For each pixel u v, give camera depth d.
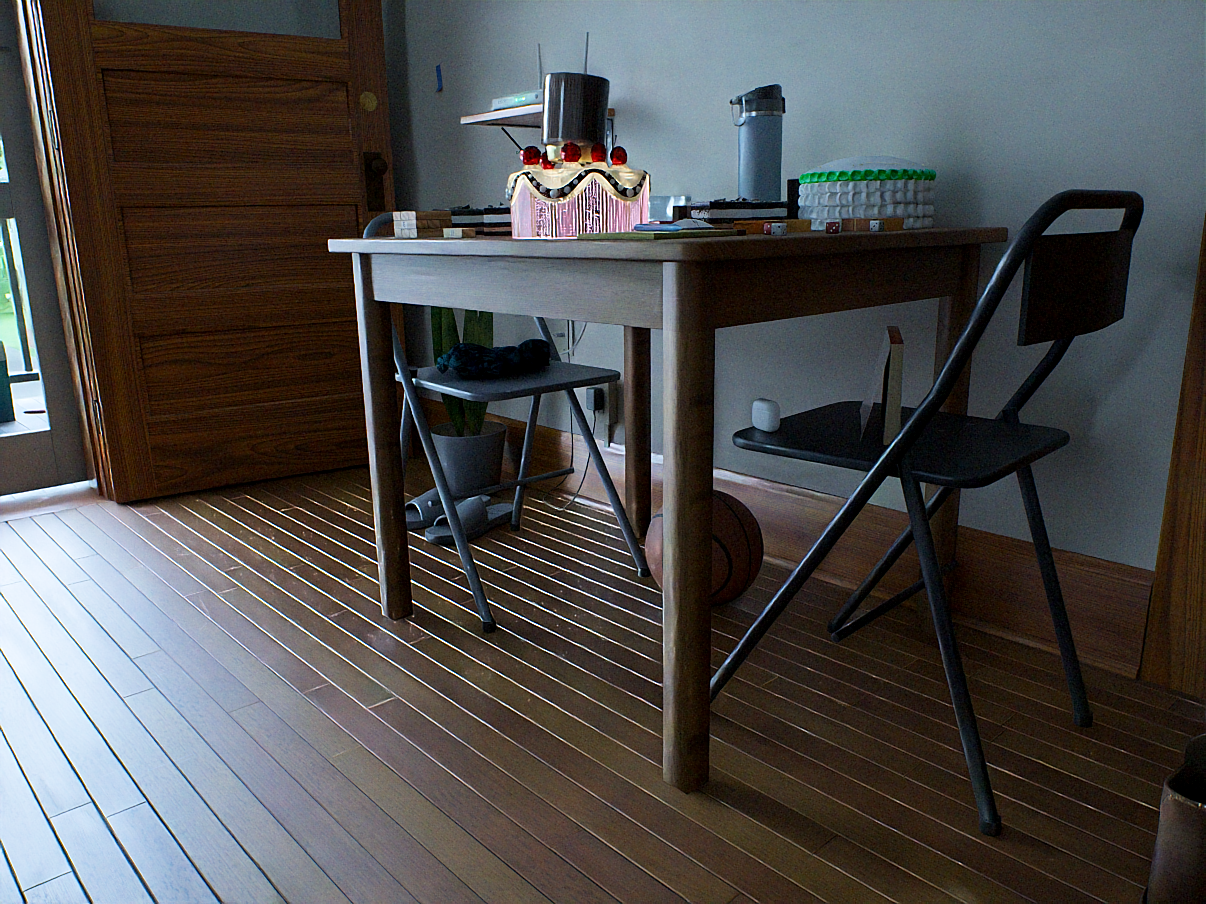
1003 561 1.682
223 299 2.642
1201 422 1.402
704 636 1.220
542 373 1.915
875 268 1.354
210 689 1.565
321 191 2.726
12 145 2.546
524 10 2.398
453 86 2.686
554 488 2.609
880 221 1.343
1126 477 1.514
